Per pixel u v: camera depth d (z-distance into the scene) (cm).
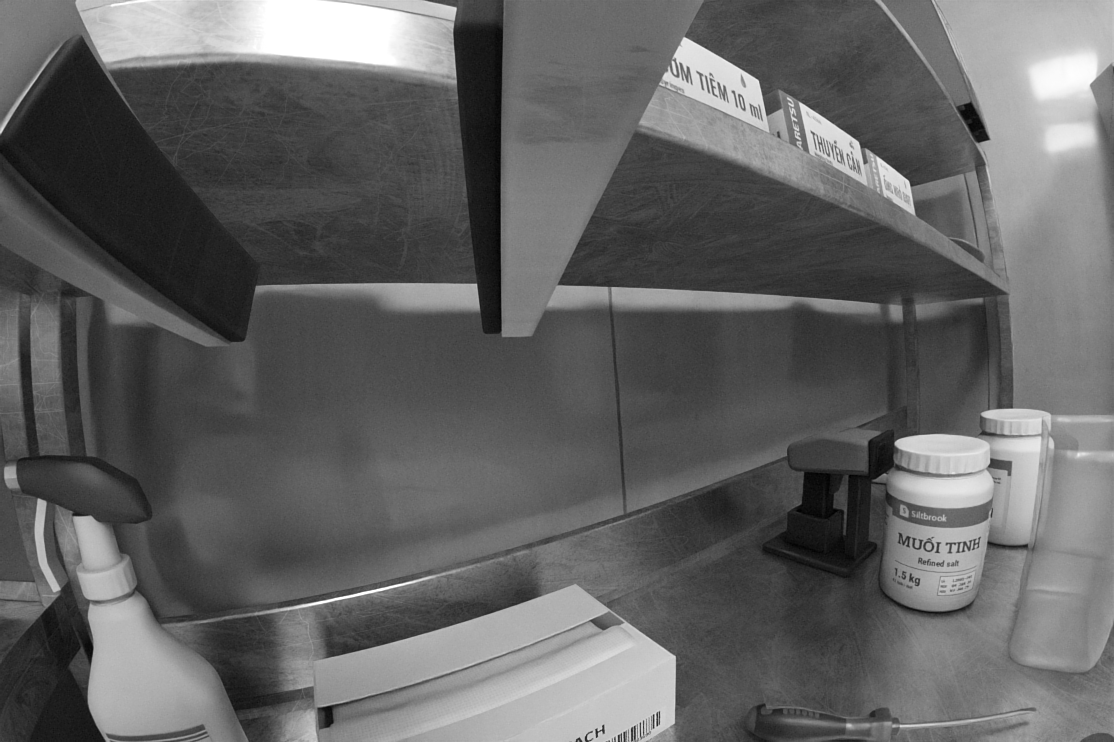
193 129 9.6
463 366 46.8
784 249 32.7
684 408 64.0
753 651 34.9
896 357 106.4
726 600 44.4
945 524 32.7
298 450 38.0
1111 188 49.5
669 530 52.0
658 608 44.7
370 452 41.6
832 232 27.6
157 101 7.8
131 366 30.1
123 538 28.7
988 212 73.6
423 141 13.3
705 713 28.2
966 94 53.2
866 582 42.1
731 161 16.5
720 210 22.7
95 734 21.9
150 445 30.9
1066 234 63.0
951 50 52.8
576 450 54.1
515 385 50.0
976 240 84.1
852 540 46.1
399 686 25.5
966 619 30.2
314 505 38.5
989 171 77.5
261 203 15.9
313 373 39.0
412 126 12.3
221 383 34.5
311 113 10.6
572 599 36.9
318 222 19.3
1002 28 61.5
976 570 31.6
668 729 27.1
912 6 56.0
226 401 34.7
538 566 42.6
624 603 46.5
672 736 26.3
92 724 22.1
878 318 105.1
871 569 44.6
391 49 9.5
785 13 39.2
